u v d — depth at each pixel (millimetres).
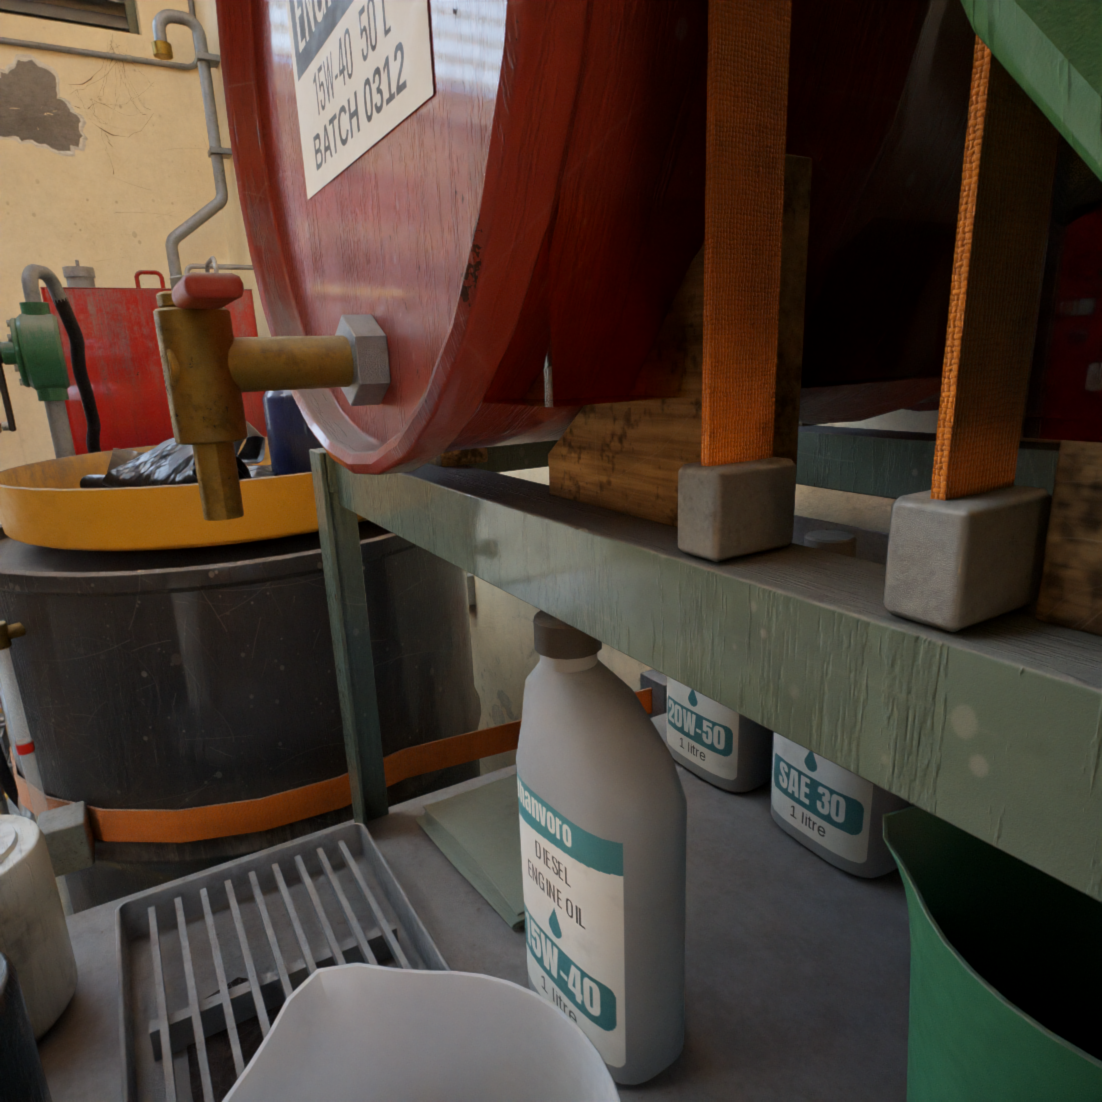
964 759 148
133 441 1991
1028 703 135
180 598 672
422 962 475
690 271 226
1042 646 143
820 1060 406
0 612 711
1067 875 134
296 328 435
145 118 2871
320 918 481
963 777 149
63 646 687
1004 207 138
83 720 706
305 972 453
